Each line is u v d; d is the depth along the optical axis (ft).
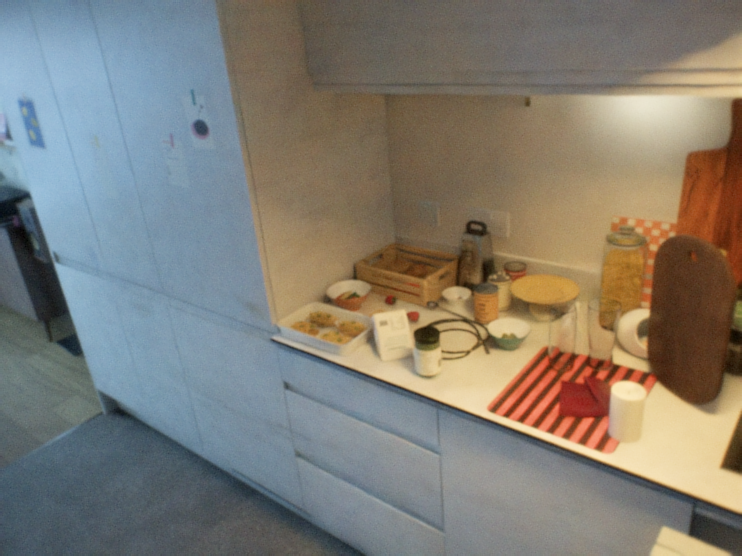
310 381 6.135
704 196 5.082
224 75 5.215
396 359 5.588
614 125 5.443
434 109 6.545
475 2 4.582
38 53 7.094
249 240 5.885
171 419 8.670
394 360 5.576
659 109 5.166
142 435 9.719
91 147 7.146
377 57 5.318
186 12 5.217
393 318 5.622
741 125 4.777
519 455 4.725
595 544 4.581
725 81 3.790
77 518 8.188
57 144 7.667
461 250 6.569
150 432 9.772
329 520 6.939
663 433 4.369
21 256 12.039
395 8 5.026
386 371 5.420
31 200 11.712
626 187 5.581
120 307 8.327
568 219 6.054
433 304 6.474
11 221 11.963
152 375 8.511
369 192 7.001
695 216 5.169
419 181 7.031
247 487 8.430
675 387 4.711
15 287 12.636
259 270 5.968
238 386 7.099
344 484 6.457
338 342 5.782
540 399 4.847
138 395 9.102
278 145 5.777
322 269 6.619
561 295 5.879
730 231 5.036
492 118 6.159
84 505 8.400
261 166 5.663
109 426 10.021
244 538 7.611
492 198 6.508
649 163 5.378
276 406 6.732
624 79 4.148
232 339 6.784
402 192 7.250
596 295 6.130
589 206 5.868
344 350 5.664
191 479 8.683
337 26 5.462
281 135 5.783
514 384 5.063
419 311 6.415
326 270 6.674
